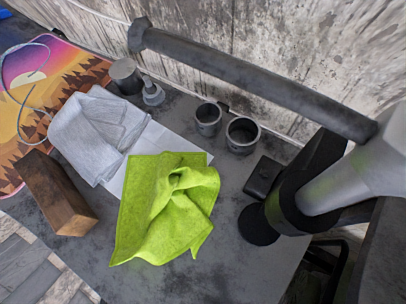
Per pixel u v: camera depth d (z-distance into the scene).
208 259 0.348
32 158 0.359
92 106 0.458
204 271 0.341
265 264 0.338
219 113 0.412
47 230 0.383
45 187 0.335
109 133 0.424
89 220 0.357
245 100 0.422
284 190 0.148
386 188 0.064
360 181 0.077
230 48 0.332
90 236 0.375
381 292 0.337
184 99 0.470
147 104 0.469
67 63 0.546
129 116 0.444
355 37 0.215
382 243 0.359
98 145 0.403
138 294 0.334
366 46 0.217
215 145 0.423
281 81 0.073
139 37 0.090
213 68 0.081
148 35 0.088
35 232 0.384
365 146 0.066
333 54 0.242
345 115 0.067
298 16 0.228
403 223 0.370
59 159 0.439
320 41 0.238
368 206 0.434
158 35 0.087
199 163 0.408
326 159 0.159
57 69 0.541
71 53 0.560
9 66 0.553
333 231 0.774
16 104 0.505
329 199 0.104
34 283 1.157
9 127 0.479
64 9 0.511
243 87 0.080
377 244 0.359
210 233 0.363
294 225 0.139
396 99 0.246
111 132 0.424
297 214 0.141
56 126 0.423
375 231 0.367
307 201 0.127
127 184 0.404
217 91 0.450
